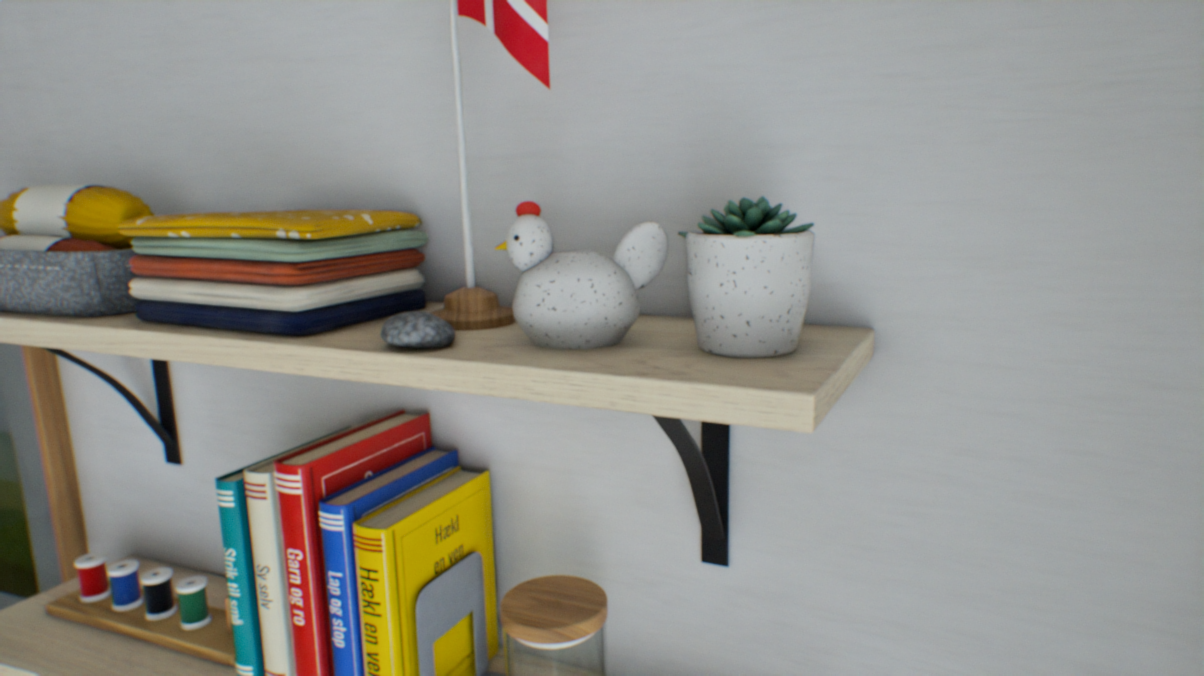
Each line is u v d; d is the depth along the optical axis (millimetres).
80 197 748
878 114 574
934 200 570
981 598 613
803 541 663
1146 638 573
